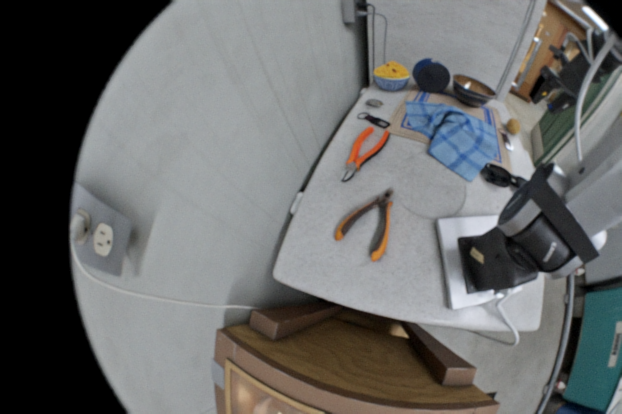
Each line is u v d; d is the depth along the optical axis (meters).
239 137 0.237
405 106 0.394
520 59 0.289
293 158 0.440
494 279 0.183
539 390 0.667
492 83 0.452
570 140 0.825
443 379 0.222
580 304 0.765
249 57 0.154
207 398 0.143
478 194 0.303
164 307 0.118
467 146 0.335
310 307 0.495
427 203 0.295
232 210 0.276
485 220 0.267
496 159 0.334
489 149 0.328
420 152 0.336
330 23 0.270
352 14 0.277
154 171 0.090
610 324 0.337
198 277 0.204
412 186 0.307
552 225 0.105
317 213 0.290
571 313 0.813
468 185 0.310
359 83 0.677
